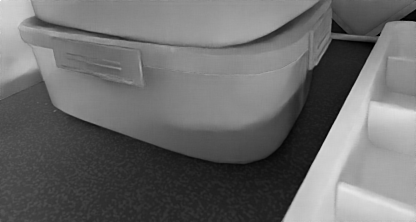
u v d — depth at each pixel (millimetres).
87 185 161
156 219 137
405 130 149
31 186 164
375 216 104
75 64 185
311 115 196
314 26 157
